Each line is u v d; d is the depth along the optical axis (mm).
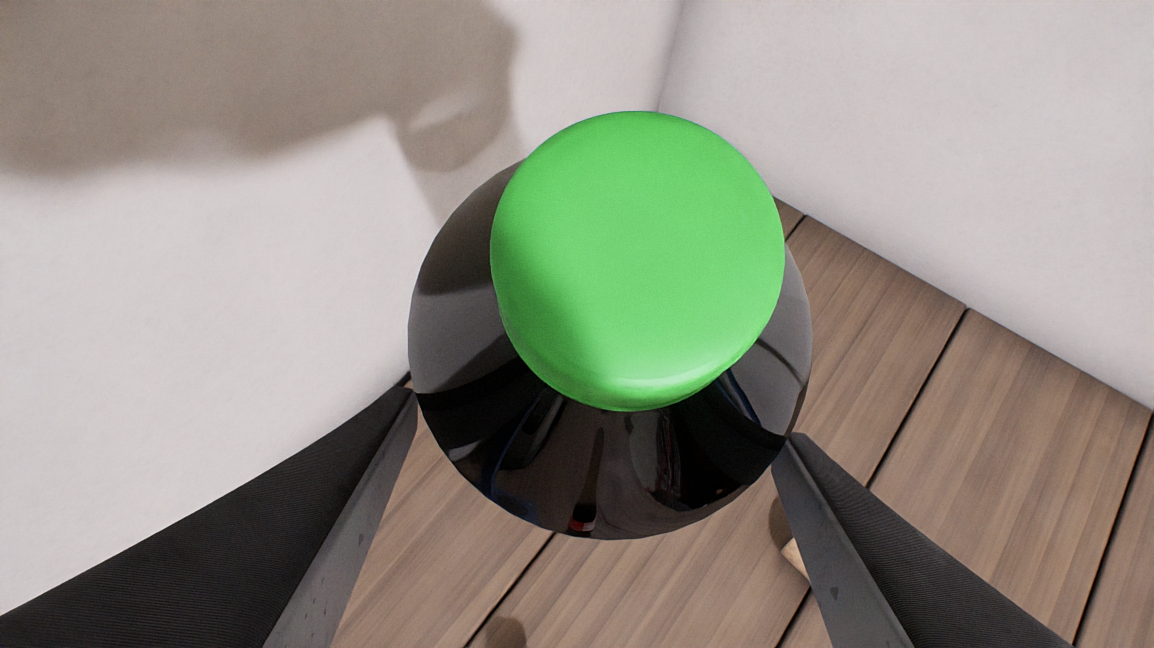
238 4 283
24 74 235
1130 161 494
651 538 515
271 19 299
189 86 285
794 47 588
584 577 497
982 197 573
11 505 328
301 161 357
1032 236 569
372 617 475
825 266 654
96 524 381
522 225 76
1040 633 85
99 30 246
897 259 659
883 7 526
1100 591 518
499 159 514
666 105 706
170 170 299
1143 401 602
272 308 401
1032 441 577
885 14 529
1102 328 583
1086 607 515
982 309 639
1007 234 580
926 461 562
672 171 77
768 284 75
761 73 621
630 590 495
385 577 489
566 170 77
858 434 569
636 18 567
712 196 76
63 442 333
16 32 227
